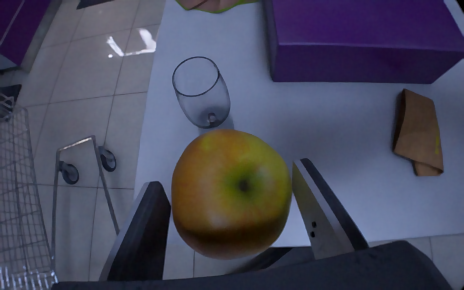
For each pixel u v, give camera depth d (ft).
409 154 1.014
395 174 1.041
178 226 0.333
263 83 1.289
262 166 0.354
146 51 4.814
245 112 1.246
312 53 1.012
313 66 1.108
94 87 4.702
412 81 1.145
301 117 1.199
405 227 0.957
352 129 1.143
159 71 1.409
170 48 1.460
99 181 3.988
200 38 1.455
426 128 1.020
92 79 4.788
